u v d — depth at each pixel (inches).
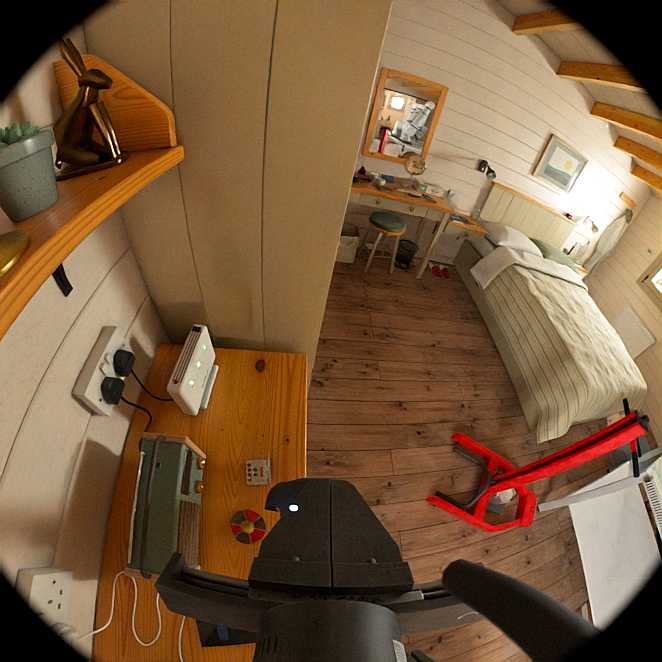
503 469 51.71
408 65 49.84
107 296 15.82
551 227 87.09
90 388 12.98
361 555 3.96
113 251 15.75
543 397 54.91
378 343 72.11
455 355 74.02
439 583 3.31
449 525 43.73
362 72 10.07
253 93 10.76
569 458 28.04
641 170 54.05
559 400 49.98
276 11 7.28
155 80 9.04
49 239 4.62
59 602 6.07
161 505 12.14
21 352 8.25
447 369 70.16
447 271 99.18
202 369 21.45
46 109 6.12
